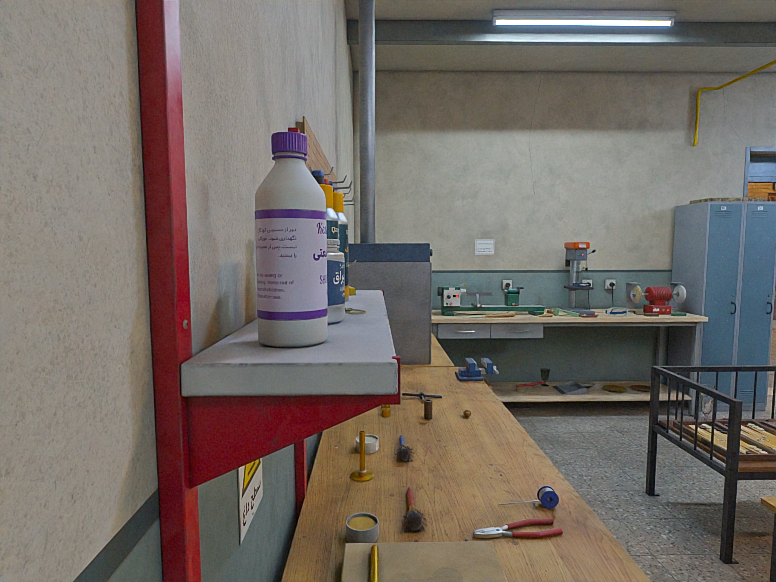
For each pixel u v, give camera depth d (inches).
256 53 29.66
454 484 45.76
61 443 11.02
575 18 128.89
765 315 162.70
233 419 16.21
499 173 174.66
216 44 22.08
